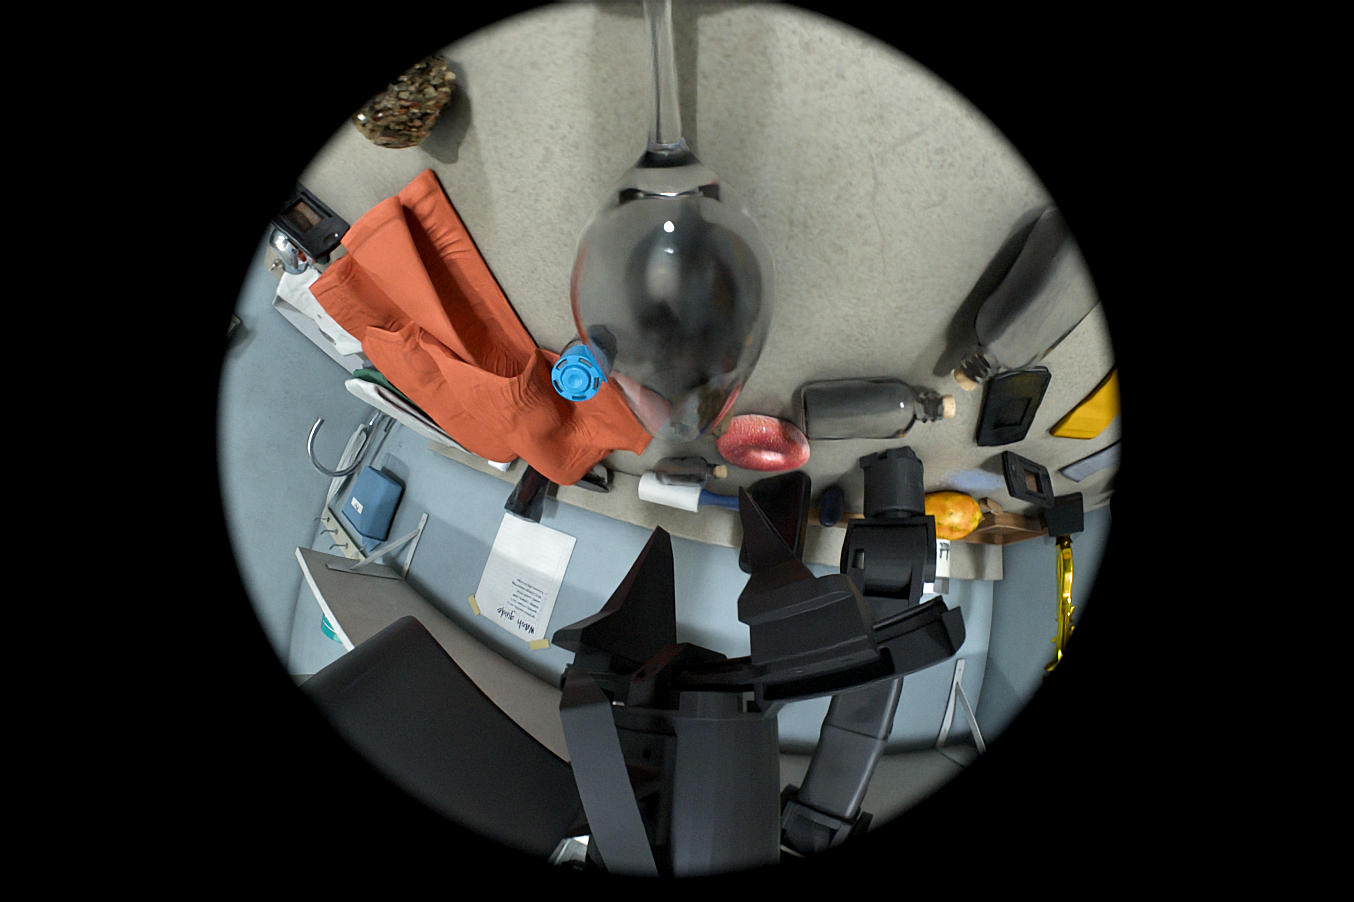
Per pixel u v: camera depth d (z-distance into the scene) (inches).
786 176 3.12
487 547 20.63
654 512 19.41
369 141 2.43
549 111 2.68
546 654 16.18
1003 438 5.52
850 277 4.27
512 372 9.07
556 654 16.17
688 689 2.82
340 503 25.12
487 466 23.01
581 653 4.26
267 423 16.08
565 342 8.65
